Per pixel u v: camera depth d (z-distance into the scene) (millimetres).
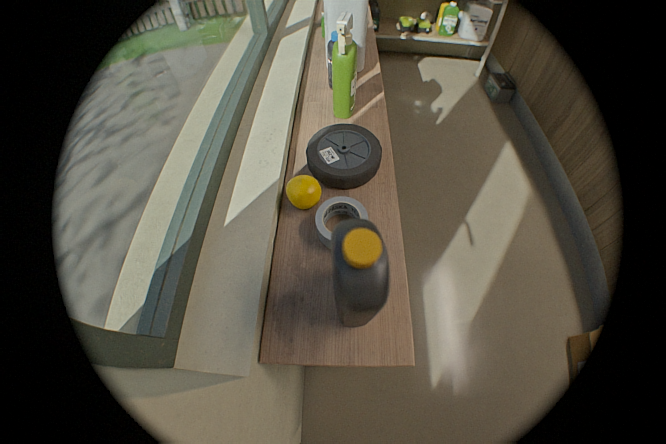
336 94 624
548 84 1347
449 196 1363
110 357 244
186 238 433
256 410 391
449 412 877
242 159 581
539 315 1043
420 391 920
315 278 473
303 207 511
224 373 368
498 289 1110
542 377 912
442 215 1305
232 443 287
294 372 748
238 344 390
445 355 983
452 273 1152
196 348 385
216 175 525
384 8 1813
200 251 466
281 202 577
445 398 903
